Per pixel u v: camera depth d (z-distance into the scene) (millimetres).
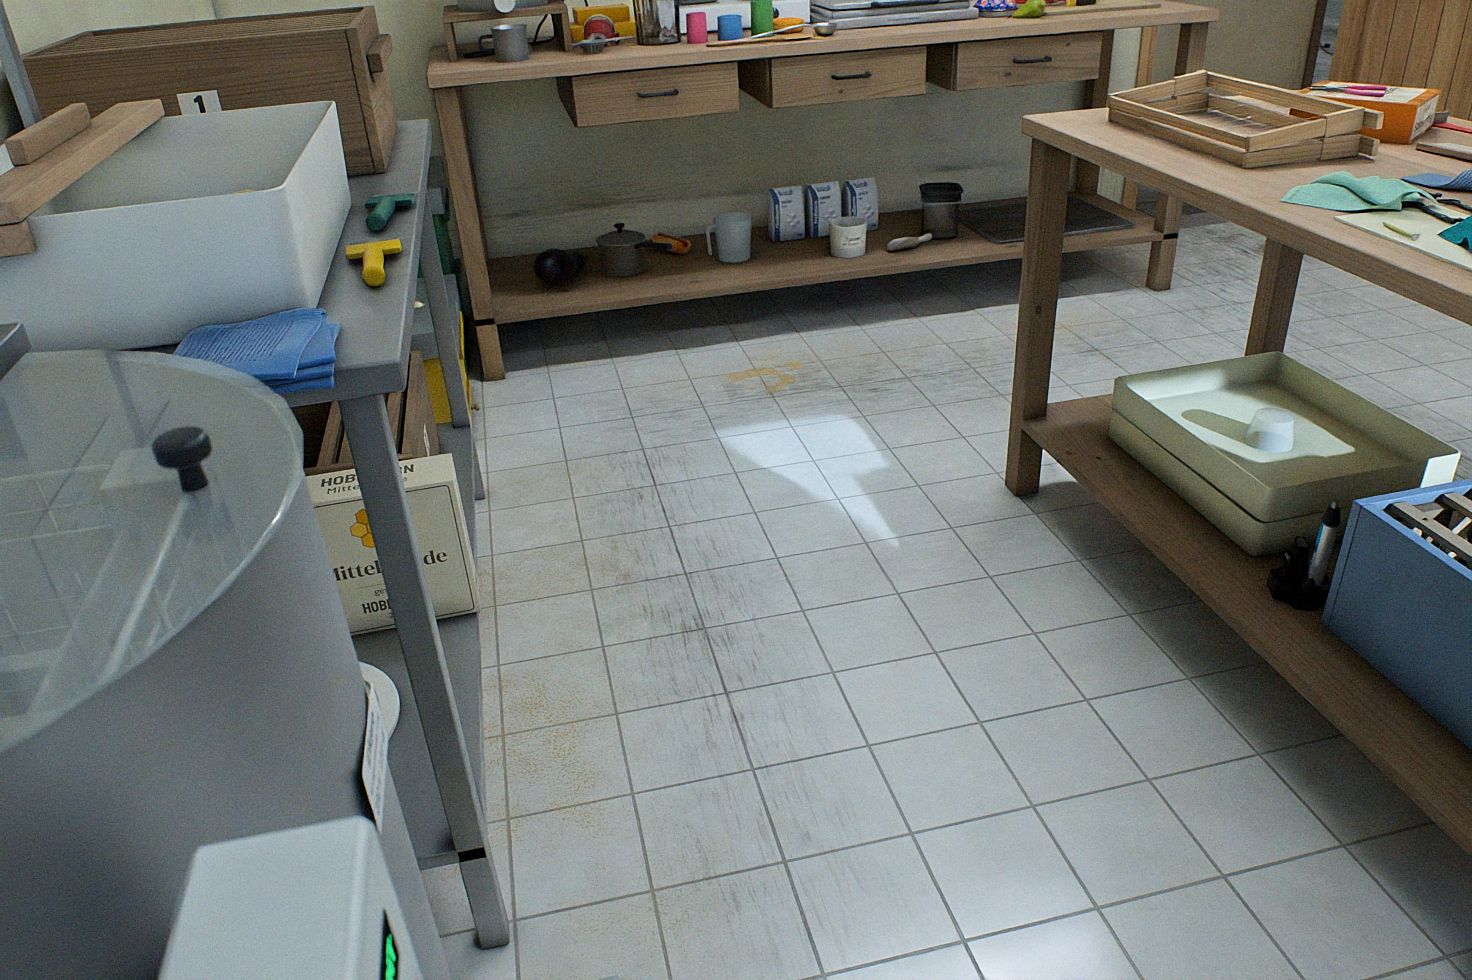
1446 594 1446
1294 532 1863
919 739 1810
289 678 555
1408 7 3729
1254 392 2271
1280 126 1877
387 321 1153
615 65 2853
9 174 1107
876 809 1680
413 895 739
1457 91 3581
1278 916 1467
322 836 441
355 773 635
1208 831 1604
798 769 1764
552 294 3279
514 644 2096
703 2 3185
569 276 3332
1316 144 1690
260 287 1112
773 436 2815
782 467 2665
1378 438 2057
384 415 1104
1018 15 3142
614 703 1930
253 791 527
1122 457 2209
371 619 1804
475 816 1369
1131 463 2185
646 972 1447
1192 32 3198
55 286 1064
